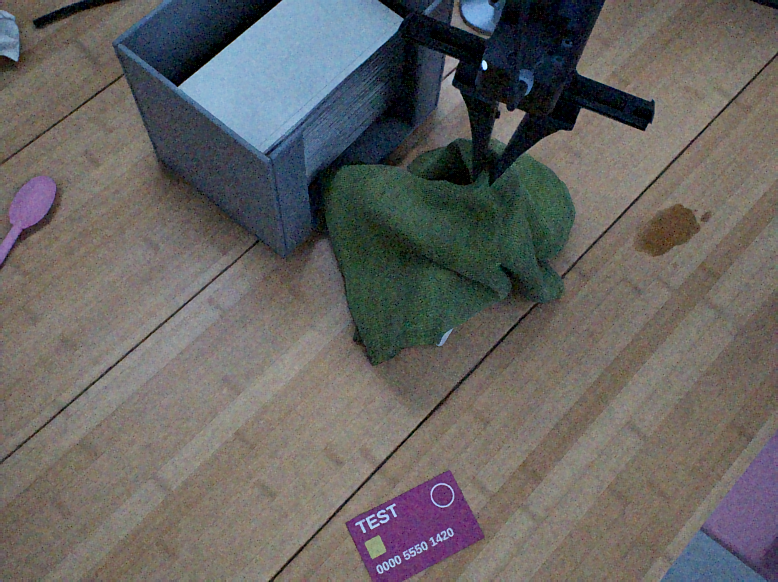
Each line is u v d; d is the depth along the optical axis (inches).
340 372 26.84
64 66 30.66
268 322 27.36
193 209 28.76
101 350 26.76
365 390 26.65
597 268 28.62
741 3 33.15
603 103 22.50
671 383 27.21
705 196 29.86
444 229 24.73
